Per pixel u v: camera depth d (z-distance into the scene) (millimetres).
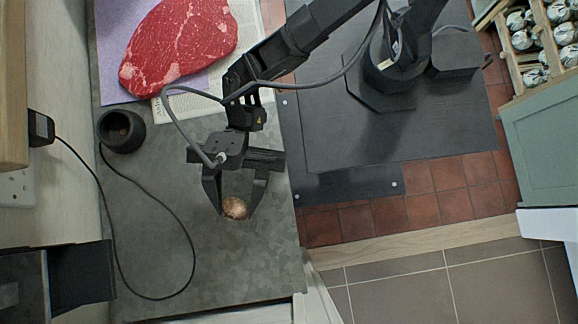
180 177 643
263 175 510
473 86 756
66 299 496
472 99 752
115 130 645
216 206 540
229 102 478
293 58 449
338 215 1520
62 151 571
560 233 1265
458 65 707
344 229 1509
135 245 625
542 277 1468
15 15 228
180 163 647
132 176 644
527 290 1461
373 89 748
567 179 1199
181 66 653
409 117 747
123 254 622
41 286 365
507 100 1590
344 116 749
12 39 222
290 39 425
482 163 1547
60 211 541
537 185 1354
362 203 1525
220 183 550
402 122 746
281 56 441
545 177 1304
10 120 210
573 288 1460
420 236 1498
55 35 600
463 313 1450
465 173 1541
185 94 666
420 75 752
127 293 612
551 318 1442
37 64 539
